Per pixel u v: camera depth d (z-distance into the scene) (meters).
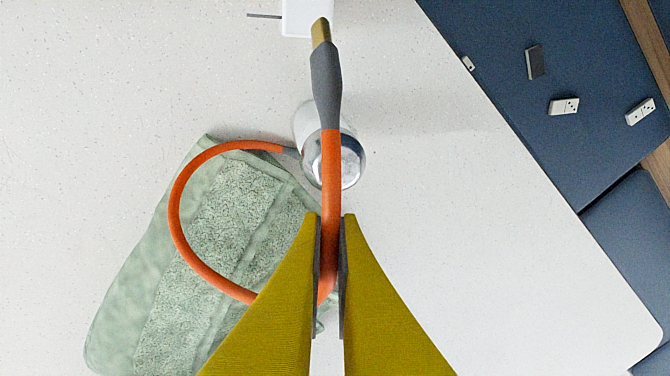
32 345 0.277
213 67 0.218
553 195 0.306
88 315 0.274
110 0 0.195
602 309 0.383
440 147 0.268
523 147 0.281
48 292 0.261
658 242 0.781
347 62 0.230
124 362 0.251
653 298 0.862
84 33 0.199
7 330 0.267
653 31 0.626
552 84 0.579
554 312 0.371
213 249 0.235
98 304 0.272
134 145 0.229
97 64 0.206
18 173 0.223
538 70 0.555
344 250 0.094
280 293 0.075
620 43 0.571
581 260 0.345
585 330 0.393
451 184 0.283
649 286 0.840
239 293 0.158
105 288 0.267
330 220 0.103
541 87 0.578
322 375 0.348
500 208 0.302
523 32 0.535
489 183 0.289
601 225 0.730
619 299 0.381
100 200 0.239
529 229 0.317
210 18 0.207
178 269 0.236
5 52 0.196
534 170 0.292
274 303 0.073
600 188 0.690
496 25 0.523
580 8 0.535
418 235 0.298
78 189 0.234
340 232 0.107
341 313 0.091
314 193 0.265
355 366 0.062
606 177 0.680
